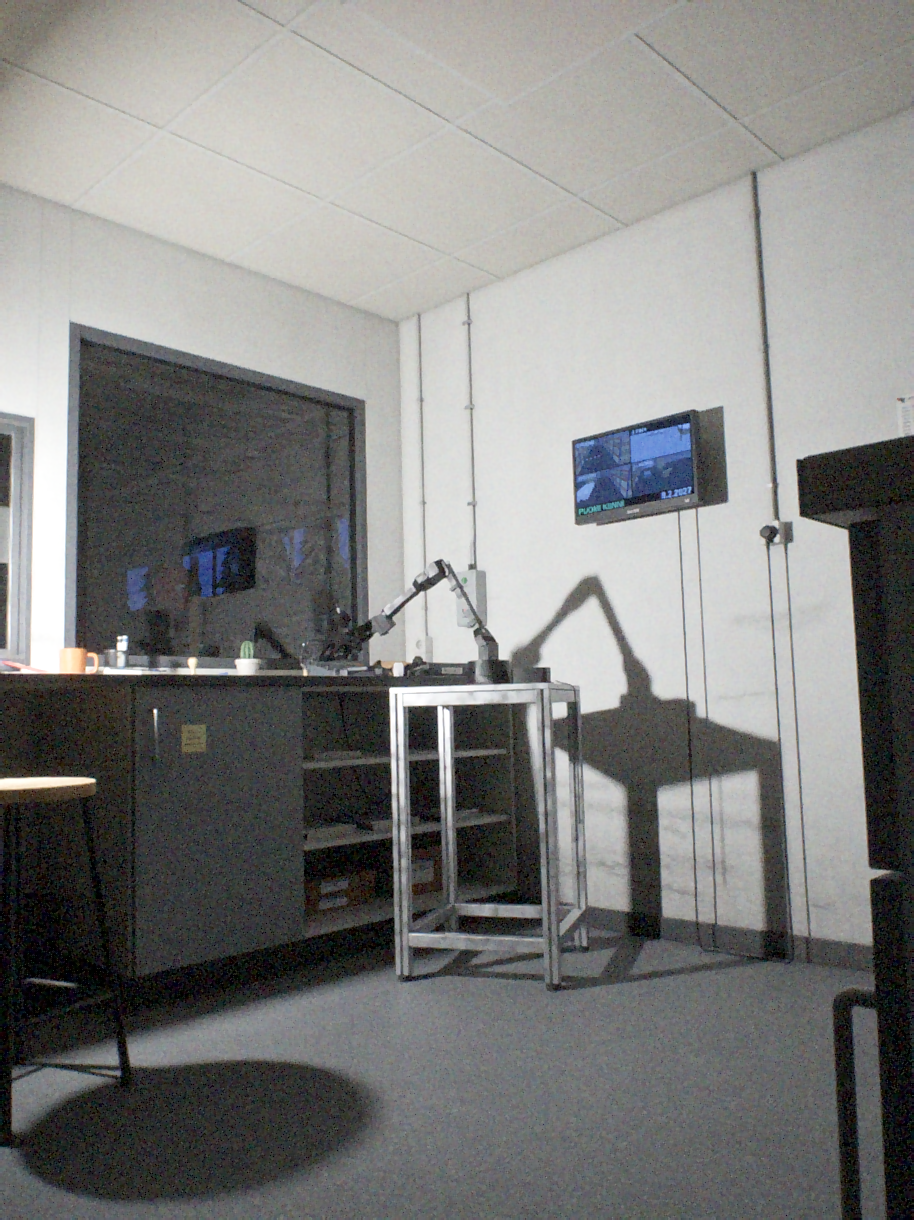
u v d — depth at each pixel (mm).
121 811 2623
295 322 3918
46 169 3027
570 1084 2012
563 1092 1971
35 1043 2338
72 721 2854
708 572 3212
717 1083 1991
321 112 2785
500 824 3742
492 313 3949
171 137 2877
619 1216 1477
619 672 3435
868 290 2885
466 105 2772
